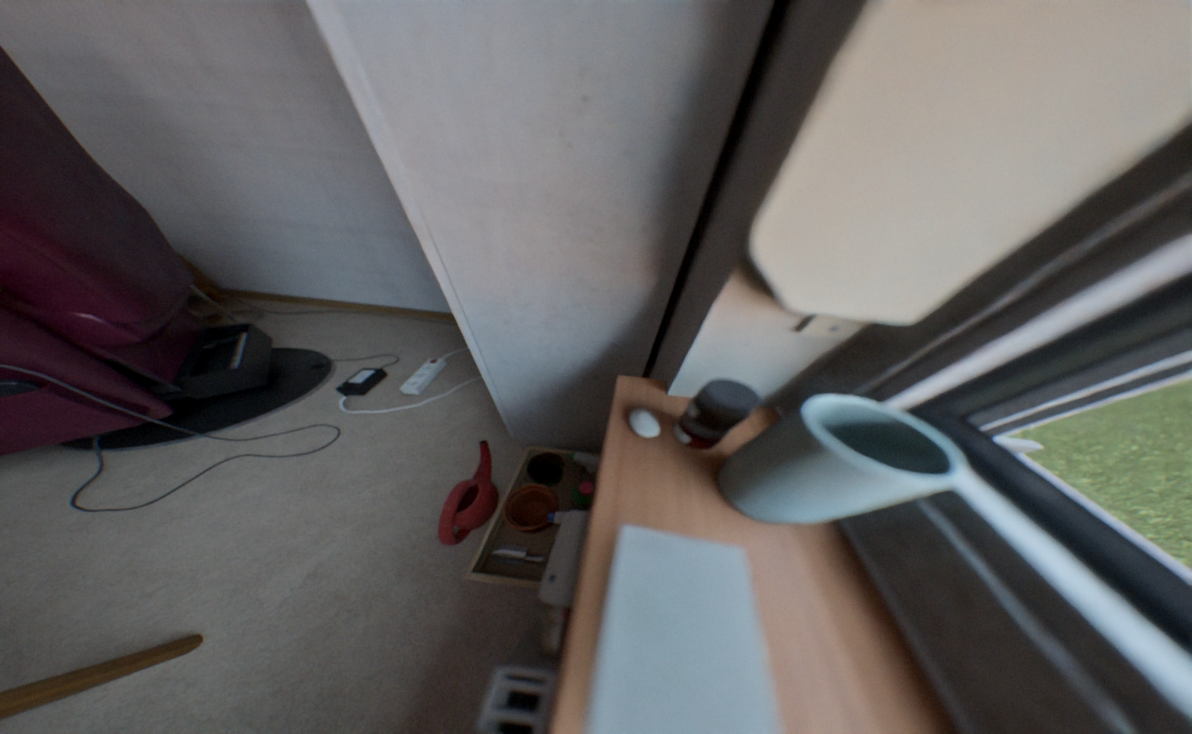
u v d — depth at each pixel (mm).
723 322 201
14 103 437
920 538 139
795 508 138
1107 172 95
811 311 153
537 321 370
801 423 123
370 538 559
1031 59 78
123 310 538
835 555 162
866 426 143
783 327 199
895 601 143
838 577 153
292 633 438
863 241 121
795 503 135
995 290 129
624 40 169
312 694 389
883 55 80
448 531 475
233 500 600
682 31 164
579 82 186
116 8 679
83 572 480
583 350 408
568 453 673
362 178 931
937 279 131
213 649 417
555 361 437
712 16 159
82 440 675
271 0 641
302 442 738
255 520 570
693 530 168
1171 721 77
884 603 144
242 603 463
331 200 1003
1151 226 96
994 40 76
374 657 423
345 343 1168
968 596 118
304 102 785
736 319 198
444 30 174
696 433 204
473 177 239
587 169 225
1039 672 97
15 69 471
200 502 591
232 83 769
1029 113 86
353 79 198
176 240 1226
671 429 240
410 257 1161
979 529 123
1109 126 87
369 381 920
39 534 521
